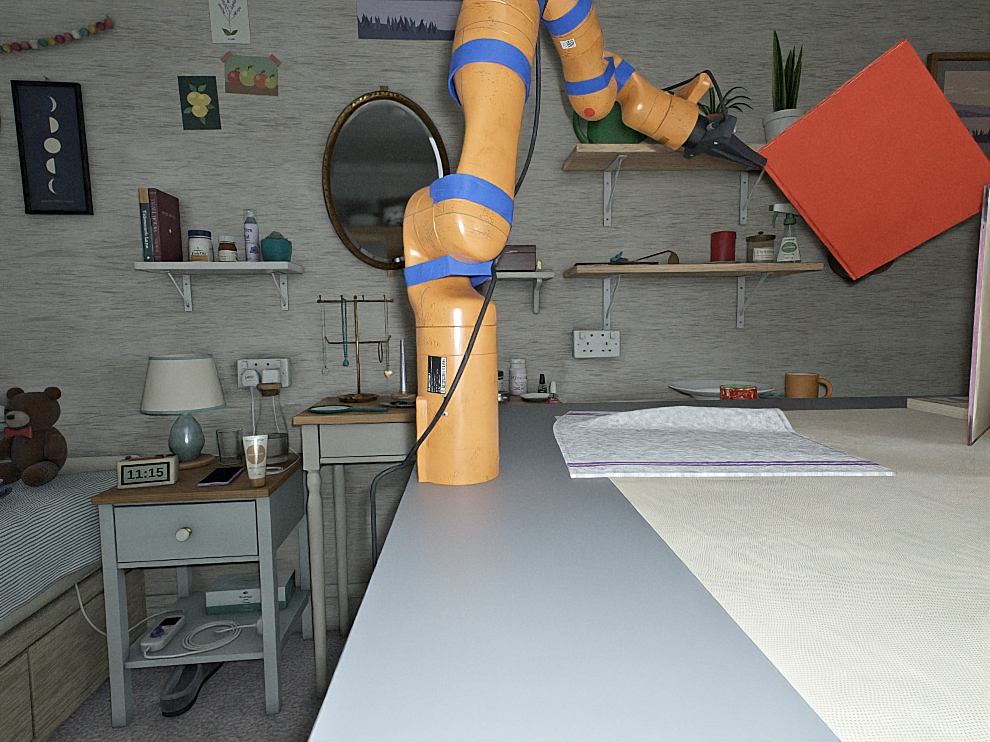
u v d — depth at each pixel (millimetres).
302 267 1702
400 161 1696
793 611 339
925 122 901
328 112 1678
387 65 1678
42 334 1676
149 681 1572
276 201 1689
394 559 421
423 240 601
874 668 286
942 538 448
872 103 905
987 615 335
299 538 1725
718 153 991
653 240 1785
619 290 1791
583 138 1629
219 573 1778
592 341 1761
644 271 1590
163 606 1759
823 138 950
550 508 528
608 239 1774
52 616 1315
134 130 1644
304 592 1723
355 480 1783
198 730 1380
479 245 577
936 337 1884
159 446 1729
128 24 1618
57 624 1337
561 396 1808
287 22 1648
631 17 1718
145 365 1704
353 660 298
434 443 609
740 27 1745
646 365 1820
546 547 438
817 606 345
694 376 1835
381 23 1666
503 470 663
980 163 912
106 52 1621
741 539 447
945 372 1897
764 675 281
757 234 1808
